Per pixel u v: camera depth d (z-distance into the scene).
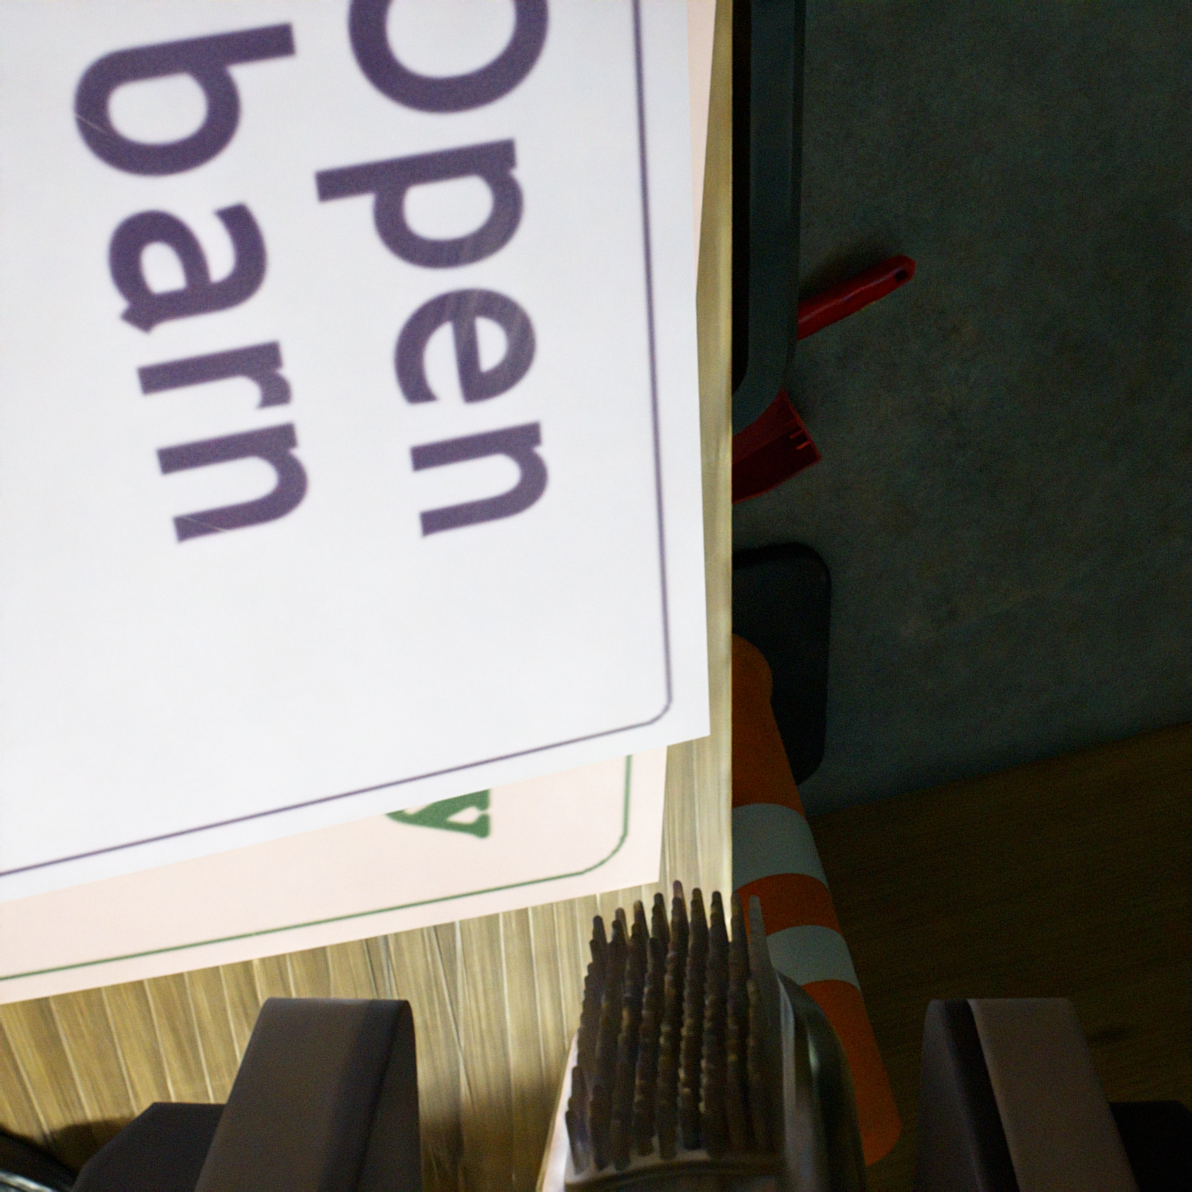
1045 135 1.404
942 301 1.463
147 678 0.286
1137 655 1.785
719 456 0.304
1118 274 1.506
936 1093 0.091
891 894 1.692
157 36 0.229
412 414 0.274
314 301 0.258
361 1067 0.084
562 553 0.299
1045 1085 0.085
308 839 0.319
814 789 1.742
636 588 0.308
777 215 0.376
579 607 0.306
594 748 0.326
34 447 0.256
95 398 0.255
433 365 0.271
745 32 0.355
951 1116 0.086
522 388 0.278
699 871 0.361
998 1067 0.086
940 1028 0.090
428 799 0.320
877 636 1.653
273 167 0.245
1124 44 1.380
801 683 1.623
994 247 1.449
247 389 0.263
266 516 0.276
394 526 0.285
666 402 0.288
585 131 0.257
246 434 0.267
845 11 1.289
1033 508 1.626
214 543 0.276
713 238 0.279
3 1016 0.323
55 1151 0.347
